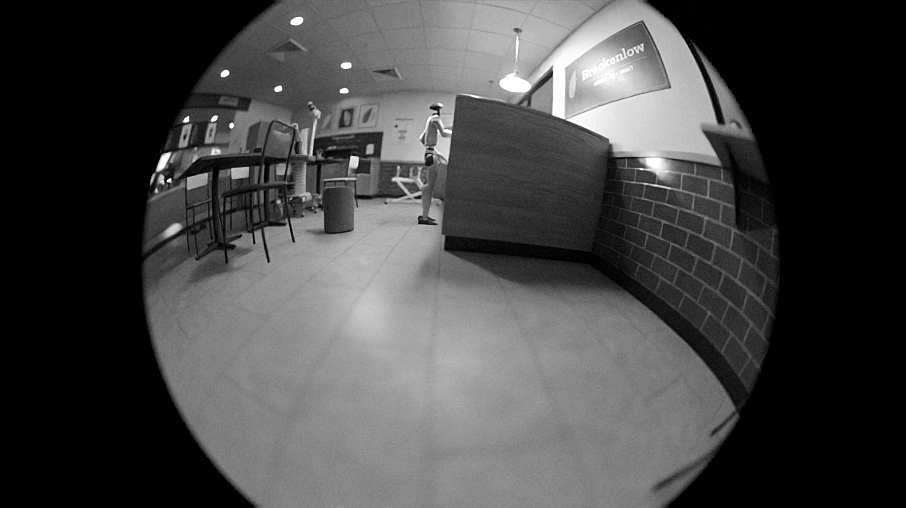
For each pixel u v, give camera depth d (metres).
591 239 1.426
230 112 1.513
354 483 0.168
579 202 1.316
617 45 0.578
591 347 0.586
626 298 0.957
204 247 0.818
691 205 0.538
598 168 1.222
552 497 0.161
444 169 4.534
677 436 0.151
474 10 1.025
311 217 2.069
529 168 1.221
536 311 0.792
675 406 0.254
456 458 0.265
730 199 0.252
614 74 0.816
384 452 0.253
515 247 1.414
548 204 1.314
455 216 1.314
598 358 0.533
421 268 1.067
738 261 0.235
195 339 0.206
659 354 0.498
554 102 1.911
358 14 0.832
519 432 0.324
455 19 1.235
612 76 0.849
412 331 0.612
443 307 0.760
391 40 1.634
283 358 0.380
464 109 1.061
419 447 0.280
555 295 0.937
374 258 1.118
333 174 3.801
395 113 3.929
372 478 0.191
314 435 0.232
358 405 0.340
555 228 1.379
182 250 0.602
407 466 0.235
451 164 1.192
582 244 1.437
